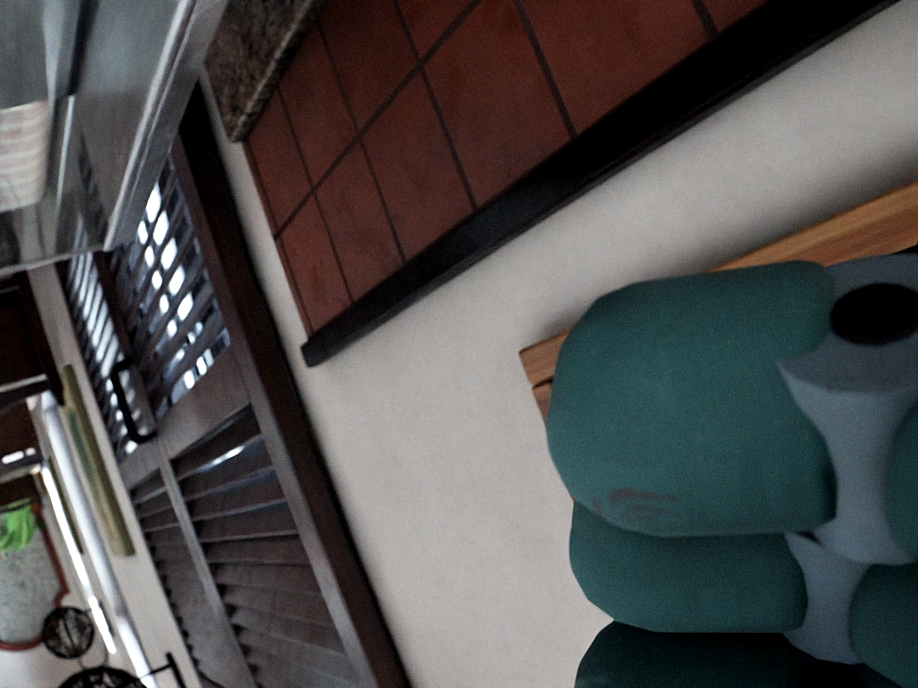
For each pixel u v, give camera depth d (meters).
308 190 0.706
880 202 0.285
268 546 1.075
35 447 3.559
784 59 0.305
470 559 0.674
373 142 0.595
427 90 0.522
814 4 0.284
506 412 0.571
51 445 5.173
